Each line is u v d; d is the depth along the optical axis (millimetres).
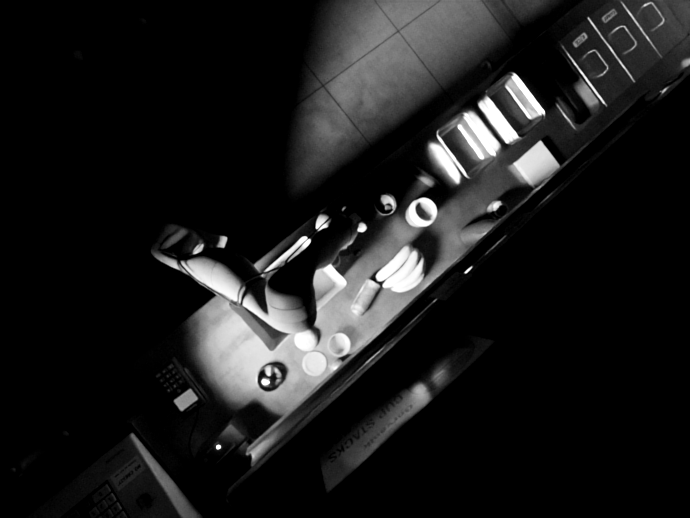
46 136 1840
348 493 505
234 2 2291
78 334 2042
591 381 753
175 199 2166
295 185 2286
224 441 1176
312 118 2328
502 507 540
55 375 2012
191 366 1286
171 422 1265
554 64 1659
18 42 1624
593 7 1644
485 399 545
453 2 2537
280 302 714
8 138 1699
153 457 1151
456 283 732
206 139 2215
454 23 2529
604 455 607
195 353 1290
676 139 805
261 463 652
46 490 1105
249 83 2277
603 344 763
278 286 718
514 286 738
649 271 551
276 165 2274
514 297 737
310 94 2335
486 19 2571
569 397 743
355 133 2368
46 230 2046
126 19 1620
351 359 730
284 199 2270
